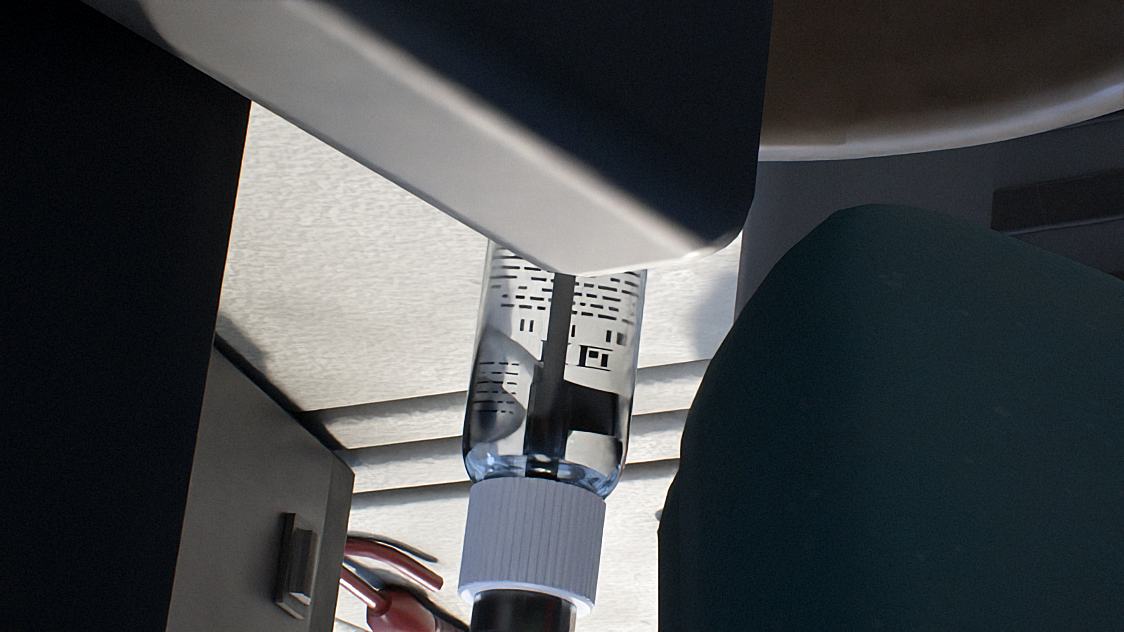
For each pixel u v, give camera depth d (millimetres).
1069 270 95
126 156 122
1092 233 339
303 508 706
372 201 578
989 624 77
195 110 126
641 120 127
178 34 117
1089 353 90
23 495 116
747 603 81
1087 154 343
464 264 604
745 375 89
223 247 128
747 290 367
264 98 122
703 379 93
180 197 125
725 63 133
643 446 703
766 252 367
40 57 119
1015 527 81
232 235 604
